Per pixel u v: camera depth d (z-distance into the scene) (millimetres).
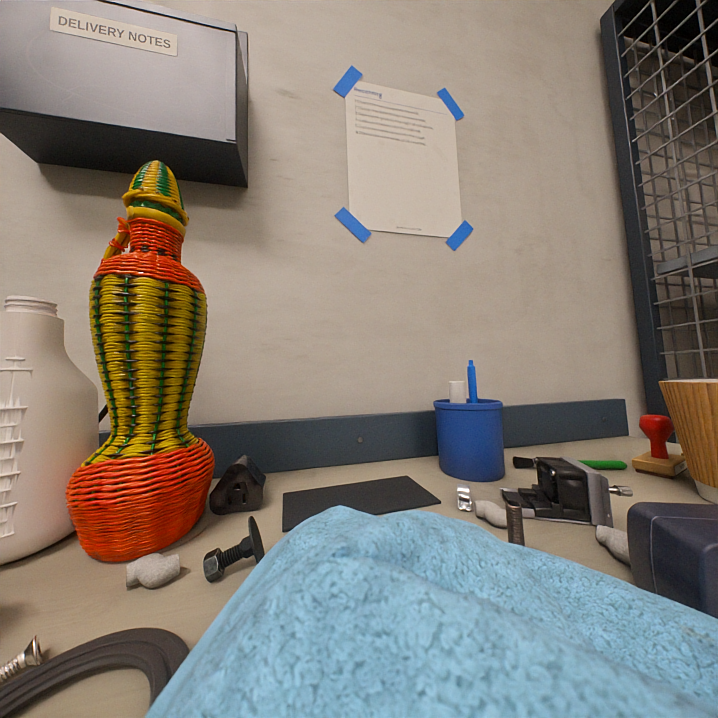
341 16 447
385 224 430
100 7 295
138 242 204
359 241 419
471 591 84
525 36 536
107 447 186
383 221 429
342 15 447
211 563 152
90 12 292
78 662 104
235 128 315
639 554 126
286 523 209
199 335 219
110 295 178
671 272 494
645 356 504
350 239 416
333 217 413
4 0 275
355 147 430
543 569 118
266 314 378
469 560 92
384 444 371
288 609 59
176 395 203
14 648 118
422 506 234
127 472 169
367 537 76
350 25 449
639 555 126
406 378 416
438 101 473
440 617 53
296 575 65
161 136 302
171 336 195
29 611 137
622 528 192
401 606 54
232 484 234
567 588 107
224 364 360
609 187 551
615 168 560
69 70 283
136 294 182
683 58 644
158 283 190
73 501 167
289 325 384
